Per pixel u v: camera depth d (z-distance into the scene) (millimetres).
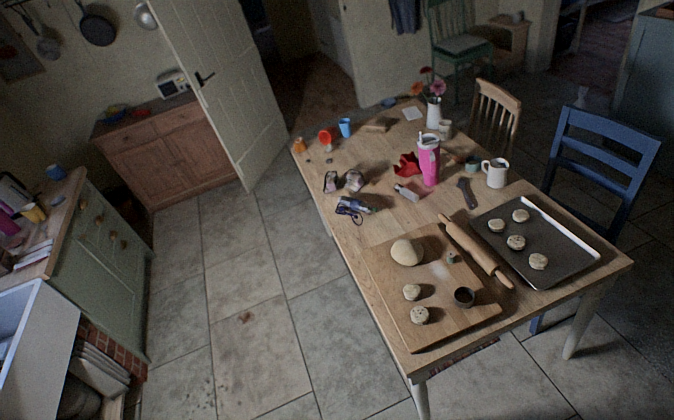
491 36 3736
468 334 1145
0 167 2513
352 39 3443
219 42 2767
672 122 2179
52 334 1544
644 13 2085
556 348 1781
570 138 1631
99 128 2945
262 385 1978
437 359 1112
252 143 3240
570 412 1582
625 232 2155
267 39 6599
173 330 2377
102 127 2946
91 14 2476
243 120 3101
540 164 2726
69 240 1959
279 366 2036
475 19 3749
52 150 3124
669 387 1567
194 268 2750
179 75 2992
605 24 4112
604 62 3544
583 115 1540
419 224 1522
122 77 2981
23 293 1616
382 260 1403
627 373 1639
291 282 2447
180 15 2420
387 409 1755
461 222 1479
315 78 4819
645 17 2068
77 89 2923
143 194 3243
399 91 3951
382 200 1678
